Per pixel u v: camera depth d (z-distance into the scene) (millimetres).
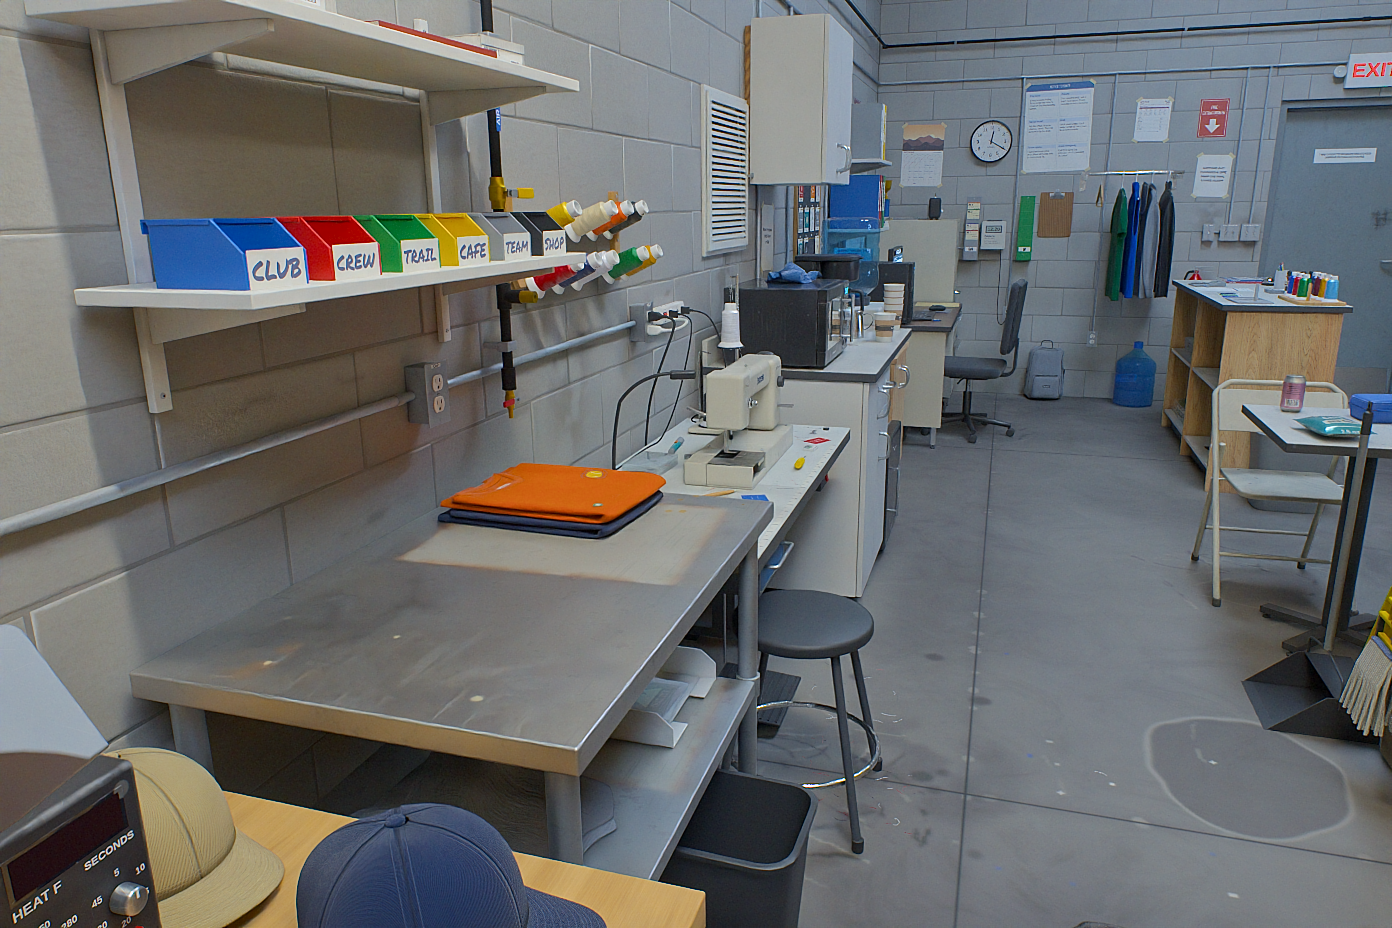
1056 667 3085
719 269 3561
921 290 6972
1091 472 5289
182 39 1064
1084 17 6691
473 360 1942
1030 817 2336
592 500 1706
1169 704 2851
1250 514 4558
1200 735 2685
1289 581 3757
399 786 1471
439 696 1110
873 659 3151
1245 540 4212
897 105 7197
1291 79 6418
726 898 1653
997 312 7283
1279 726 2697
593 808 1442
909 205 7349
